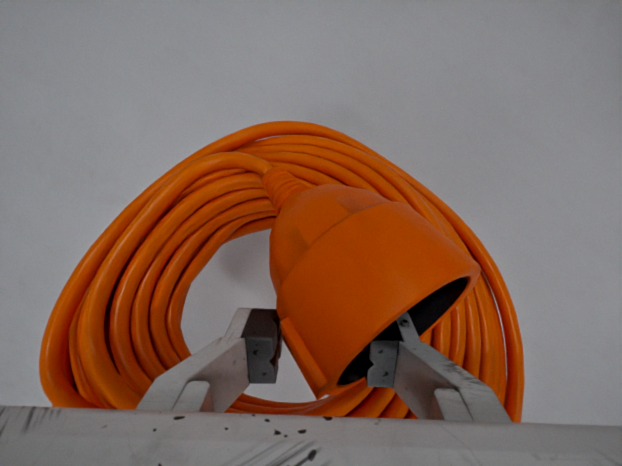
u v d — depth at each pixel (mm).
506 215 282
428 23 278
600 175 278
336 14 280
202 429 52
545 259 283
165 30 284
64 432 51
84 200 293
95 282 130
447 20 277
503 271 284
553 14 274
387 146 283
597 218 280
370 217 82
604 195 279
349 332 70
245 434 51
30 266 297
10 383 302
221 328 294
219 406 83
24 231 296
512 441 50
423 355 80
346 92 282
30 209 295
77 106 289
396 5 278
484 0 275
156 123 288
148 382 130
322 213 88
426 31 278
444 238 84
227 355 82
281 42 282
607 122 276
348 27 280
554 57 276
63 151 291
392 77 280
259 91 284
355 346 68
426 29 278
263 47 283
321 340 75
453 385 70
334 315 73
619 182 278
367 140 283
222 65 284
